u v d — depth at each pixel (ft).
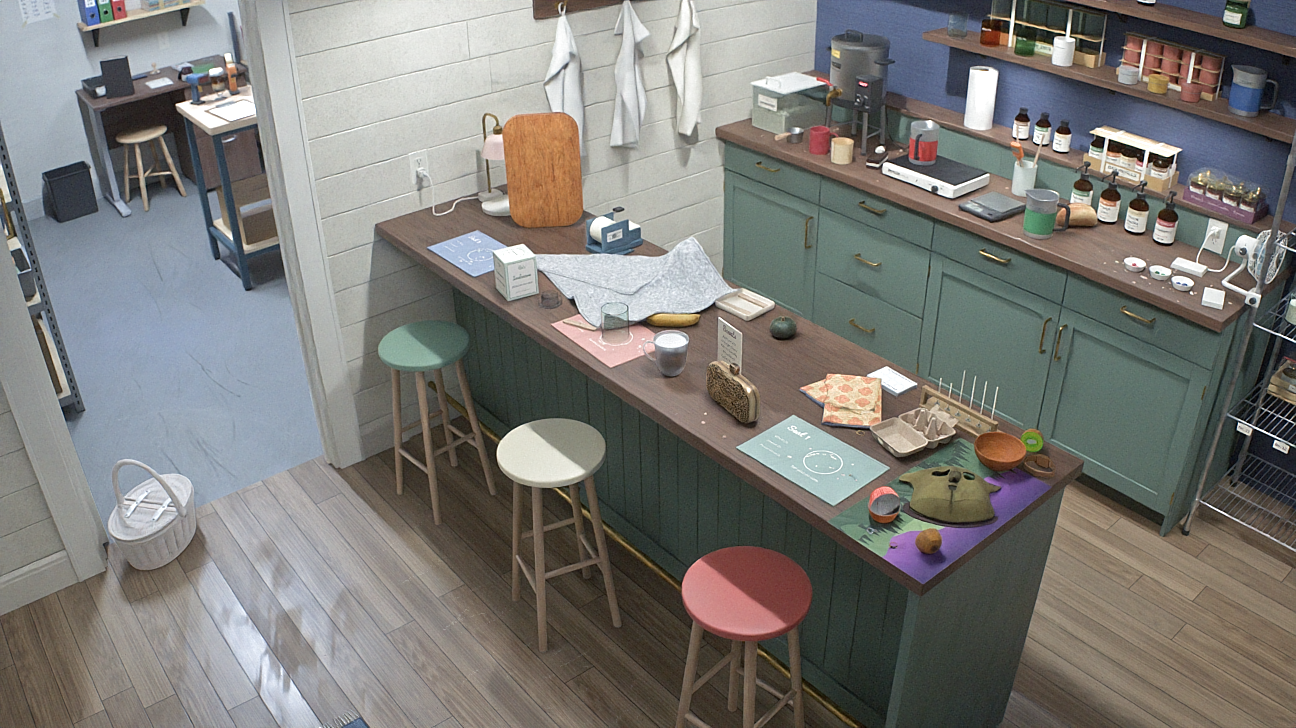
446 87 11.872
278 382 14.761
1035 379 12.236
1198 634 10.222
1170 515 11.401
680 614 10.771
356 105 11.230
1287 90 10.342
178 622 10.606
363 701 9.751
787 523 9.269
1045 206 11.312
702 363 9.194
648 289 10.345
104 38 20.148
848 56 13.241
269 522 12.067
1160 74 11.232
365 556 11.565
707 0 13.851
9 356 9.668
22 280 13.141
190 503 11.586
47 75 19.660
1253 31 10.107
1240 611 10.465
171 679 9.908
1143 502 11.559
